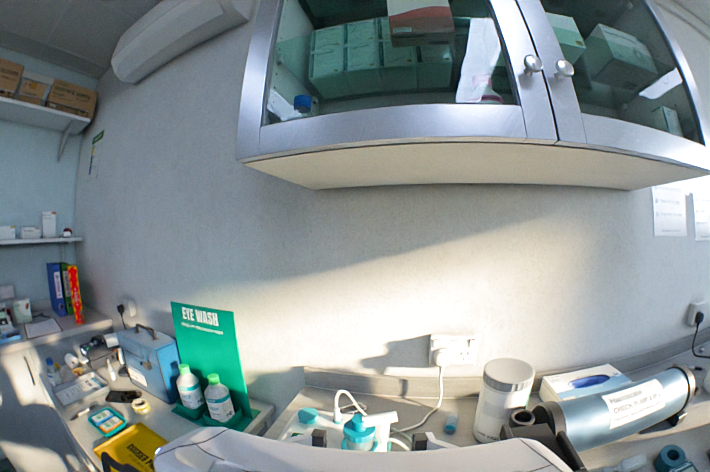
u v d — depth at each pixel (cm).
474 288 58.1
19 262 64.5
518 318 55.7
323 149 33.3
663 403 20.0
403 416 52.6
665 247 42.7
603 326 49.3
